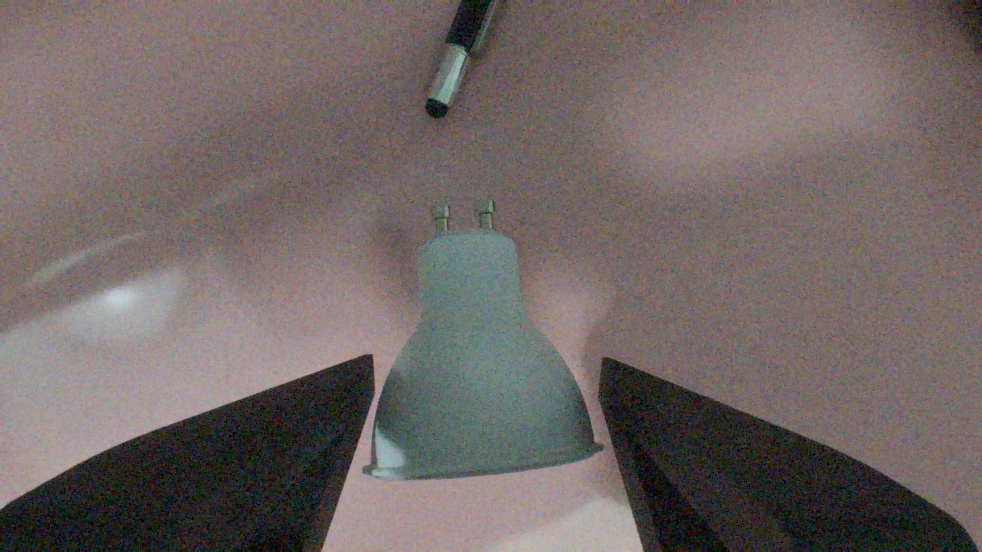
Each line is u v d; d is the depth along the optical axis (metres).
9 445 0.228
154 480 0.078
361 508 0.230
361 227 0.229
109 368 0.229
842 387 0.232
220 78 0.228
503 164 0.230
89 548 0.067
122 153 0.228
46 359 0.228
